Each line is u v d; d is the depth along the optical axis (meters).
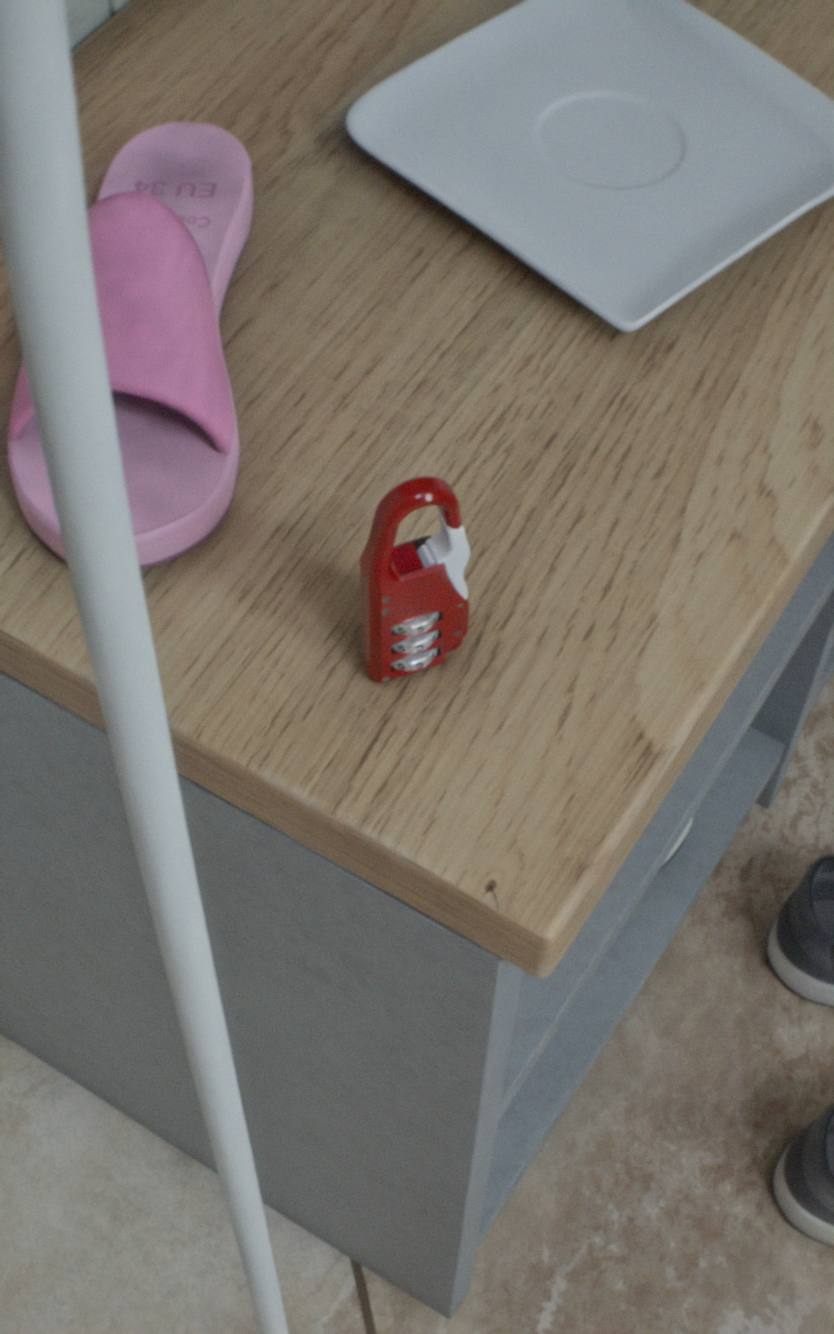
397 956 0.580
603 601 0.559
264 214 0.643
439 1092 0.657
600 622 0.556
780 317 0.614
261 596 0.563
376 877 0.541
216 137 0.635
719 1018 0.991
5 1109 0.978
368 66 0.683
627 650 0.551
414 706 0.543
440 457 0.587
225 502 0.570
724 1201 0.943
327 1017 0.663
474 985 0.562
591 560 0.567
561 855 0.519
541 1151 0.959
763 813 1.049
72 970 0.812
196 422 0.558
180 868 0.228
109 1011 0.830
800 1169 0.895
